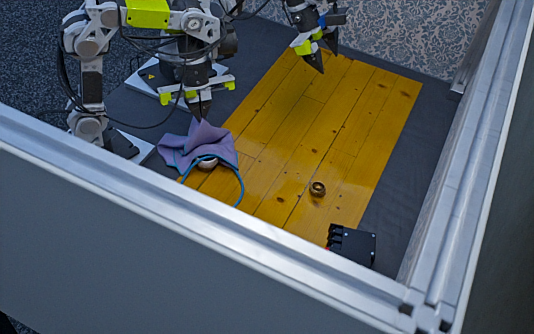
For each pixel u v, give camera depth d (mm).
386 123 1373
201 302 504
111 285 586
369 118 1381
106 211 464
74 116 1044
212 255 429
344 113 1385
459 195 496
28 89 2604
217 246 422
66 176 457
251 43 1565
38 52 2810
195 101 1085
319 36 1066
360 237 1046
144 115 1311
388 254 1094
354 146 1303
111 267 549
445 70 1501
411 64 1538
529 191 1630
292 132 1317
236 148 1261
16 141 479
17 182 510
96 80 994
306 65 1513
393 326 390
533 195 1567
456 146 531
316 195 1169
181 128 1292
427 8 1402
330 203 1172
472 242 449
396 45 1518
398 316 396
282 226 1116
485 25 1323
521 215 1604
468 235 454
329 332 427
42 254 622
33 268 675
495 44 666
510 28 714
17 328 1785
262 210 1141
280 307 436
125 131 1267
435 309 405
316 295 401
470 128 550
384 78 1506
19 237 618
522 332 1182
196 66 1041
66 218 515
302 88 1440
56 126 2448
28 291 761
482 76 616
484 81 610
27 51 2807
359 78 1495
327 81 1472
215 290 472
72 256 580
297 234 1106
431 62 1504
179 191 457
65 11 3095
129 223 459
